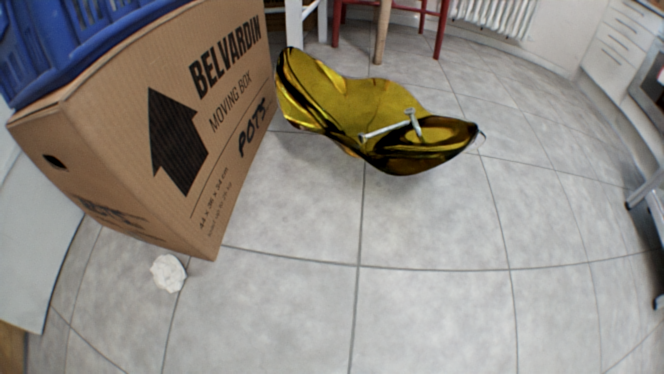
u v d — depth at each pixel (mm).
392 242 396
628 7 385
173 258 319
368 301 335
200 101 273
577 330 268
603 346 225
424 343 295
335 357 282
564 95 915
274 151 508
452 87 735
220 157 352
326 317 318
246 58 375
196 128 276
